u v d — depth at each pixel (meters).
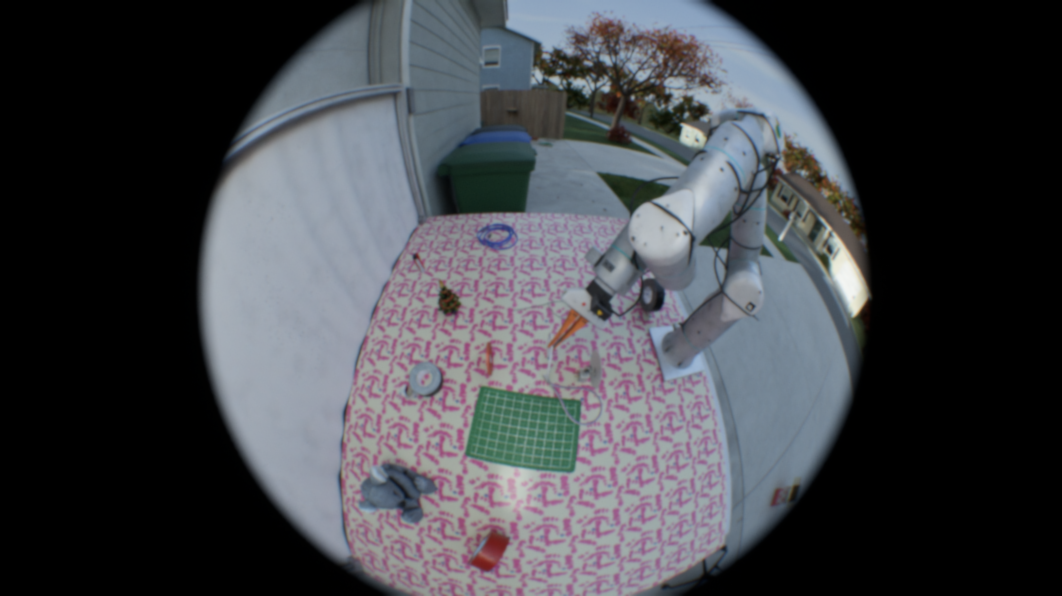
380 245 0.767
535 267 0.915
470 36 1.278
